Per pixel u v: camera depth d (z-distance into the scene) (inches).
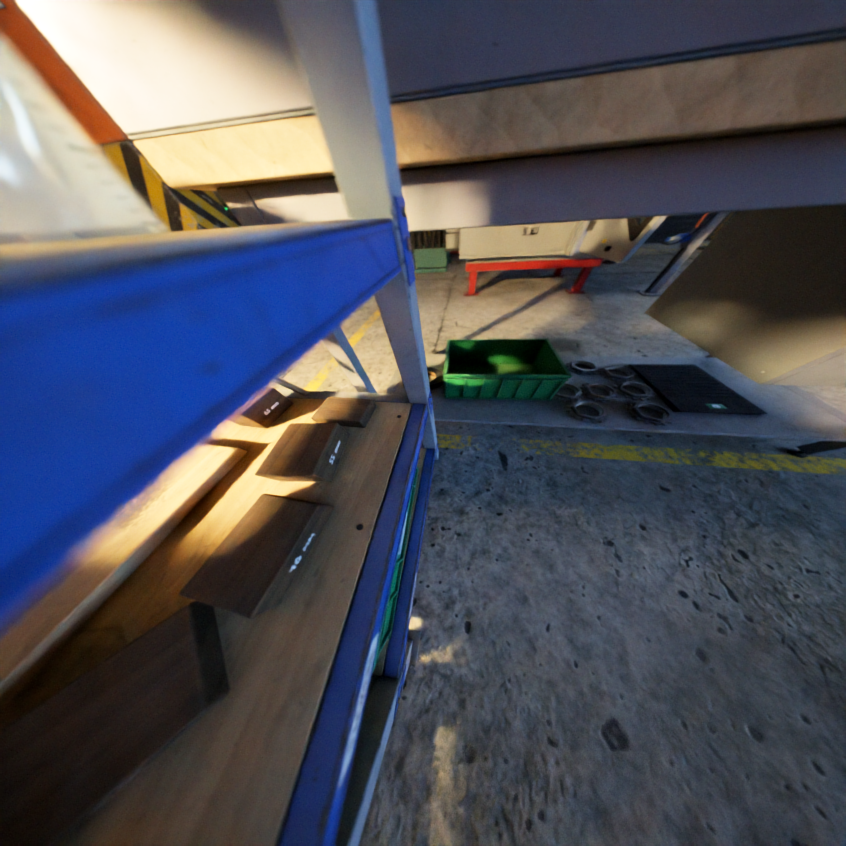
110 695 6.29
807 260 17.78
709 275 24.91
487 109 6.59
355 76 4.37
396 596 15.96
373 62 4.37
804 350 17.57
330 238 3.62
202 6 5.63
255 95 6.79
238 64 6.33
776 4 4.96
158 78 6.69
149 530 9.78
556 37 5.53
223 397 2.21
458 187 8.86
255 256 2.38
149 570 9.27
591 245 56.99
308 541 9.17
